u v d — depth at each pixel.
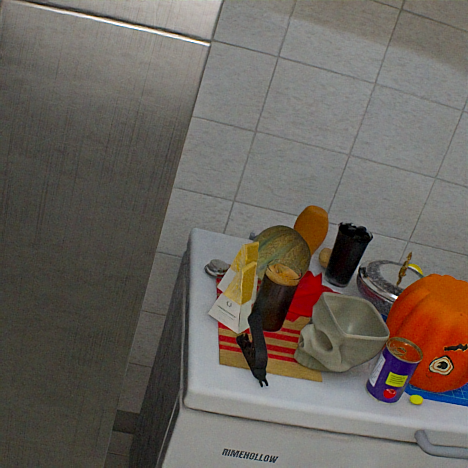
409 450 1.375
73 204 0.772
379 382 1.337
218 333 1.404
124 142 0.739
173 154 0.749
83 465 0.974
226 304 1.413
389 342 1.343
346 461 1.379
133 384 2.149
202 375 1.282
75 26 0.675
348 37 1.658
